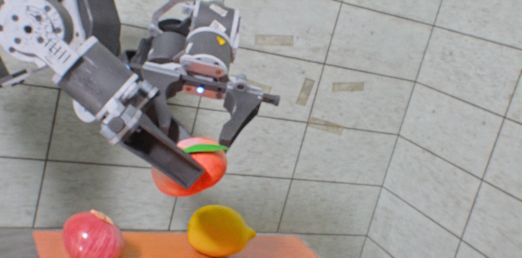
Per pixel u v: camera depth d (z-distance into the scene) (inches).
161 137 20.89
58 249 26.30
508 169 53.42
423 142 62.31
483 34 57.44
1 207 48.88
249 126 56.84
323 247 65.77
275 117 57.83
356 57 59.90
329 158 62.34
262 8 53.67
